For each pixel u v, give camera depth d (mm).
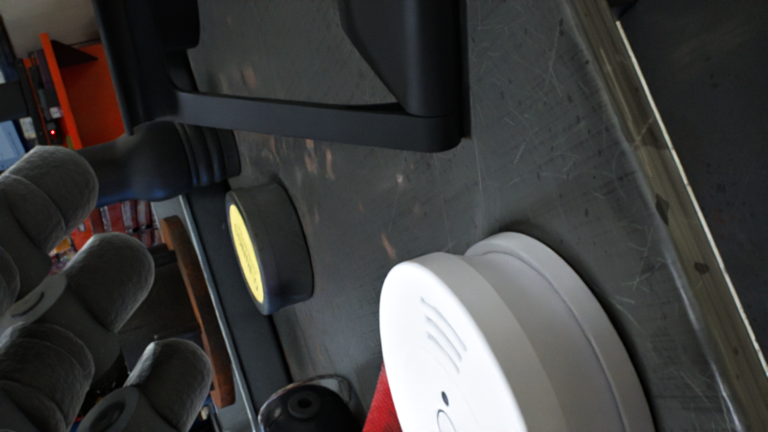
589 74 192
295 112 267
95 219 4212
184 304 742
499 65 228
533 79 215
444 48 239
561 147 211
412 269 235
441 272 225
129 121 282
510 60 222
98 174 577
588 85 194
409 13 234
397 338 263
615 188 195
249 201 493
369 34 278
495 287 218
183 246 730
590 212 208
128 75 282
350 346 466
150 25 275
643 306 198
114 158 582
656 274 190
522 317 211
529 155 227
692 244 185
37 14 4200
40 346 141
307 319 550
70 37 4518
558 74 204
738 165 1084
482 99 243
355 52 328
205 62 628
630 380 207
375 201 356
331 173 405
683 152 1173
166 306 738
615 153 191
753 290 1122
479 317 209
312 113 264
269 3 422
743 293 1142
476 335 207
